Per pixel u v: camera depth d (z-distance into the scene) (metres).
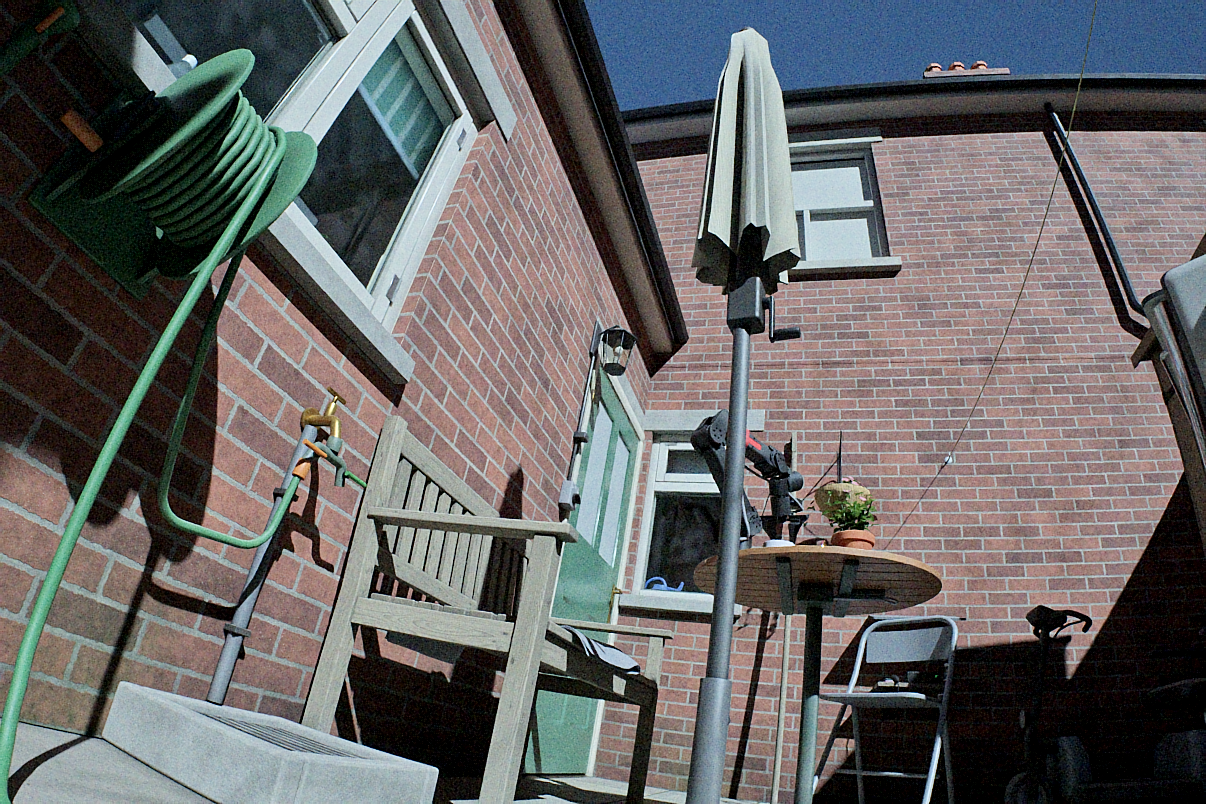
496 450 2.228
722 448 1.711
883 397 3.724
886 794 2.576
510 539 2.173
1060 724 2.467
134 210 0.937
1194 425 0.673
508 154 2.343
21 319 0.765
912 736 2.685
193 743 0.775
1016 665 2.691
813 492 3.544
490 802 1.019
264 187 0.846
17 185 0.747
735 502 1.097
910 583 1.560
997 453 3.303
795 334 1.237
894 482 3.420
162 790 0.684
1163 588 2.597
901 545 3.218
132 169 0.719
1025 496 3.121
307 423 1.354
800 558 1.494
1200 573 2.553
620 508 3.666
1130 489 2.921
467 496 1.914
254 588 1.154
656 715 3.125
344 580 1.370
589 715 3.063
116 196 0.902
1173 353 0.728
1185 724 2.227
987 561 3.014
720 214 1.382
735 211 1.425
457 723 1.892
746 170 1.422
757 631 3.216
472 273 2.088
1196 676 2.317
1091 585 2.752
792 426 3.812
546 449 2.643
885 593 1.671
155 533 0.982
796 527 1.778
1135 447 3.024
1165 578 2.617
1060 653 2.641
